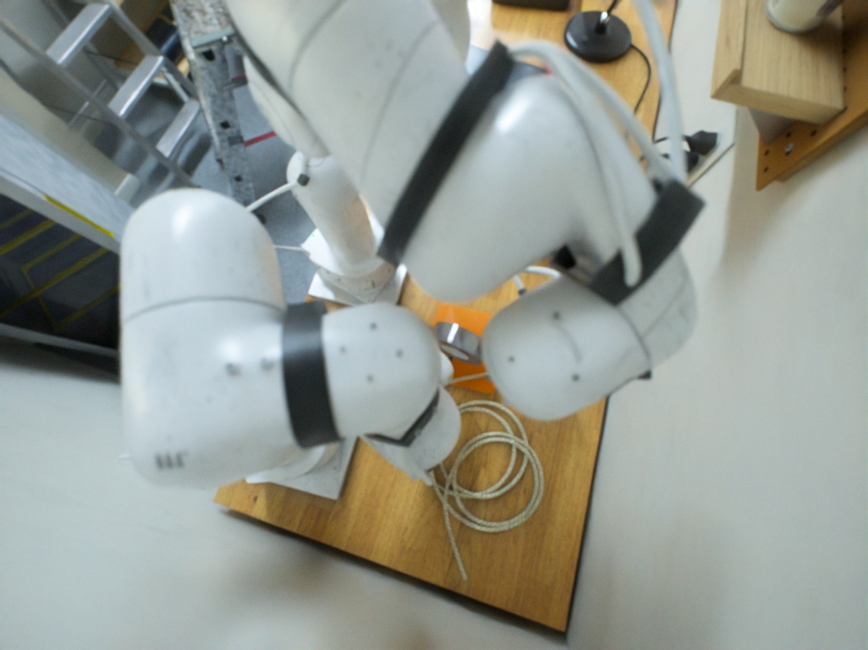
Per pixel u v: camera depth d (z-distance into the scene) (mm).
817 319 299
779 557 271
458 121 138
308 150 235
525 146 140
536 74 822
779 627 257
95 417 863
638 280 158
